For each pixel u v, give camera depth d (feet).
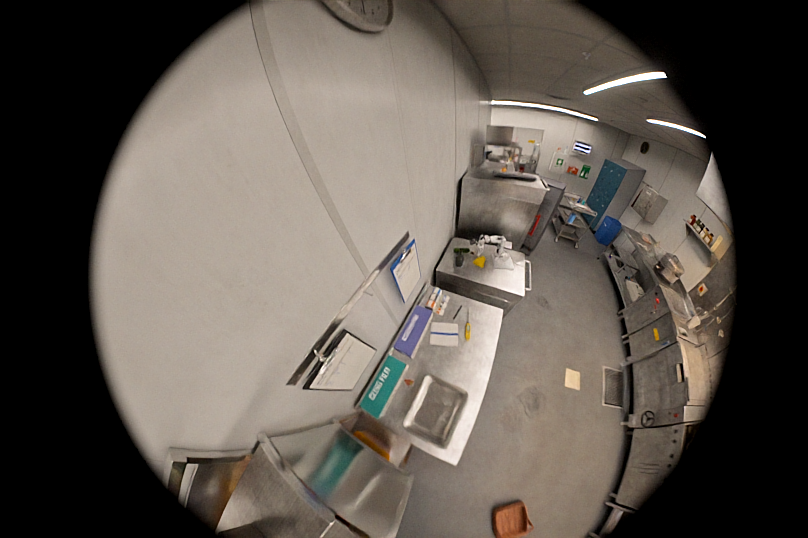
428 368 2.801
